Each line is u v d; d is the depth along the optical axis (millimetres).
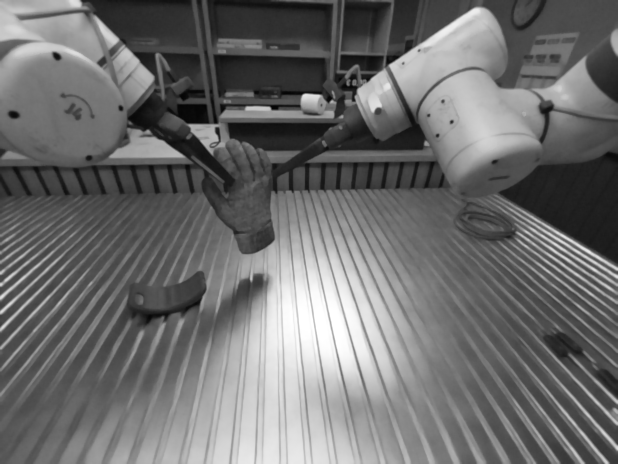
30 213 931
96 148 263
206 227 881
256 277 685
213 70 2410
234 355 504
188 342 525
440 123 361
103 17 2461
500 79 2550
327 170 1261
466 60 370
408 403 452
